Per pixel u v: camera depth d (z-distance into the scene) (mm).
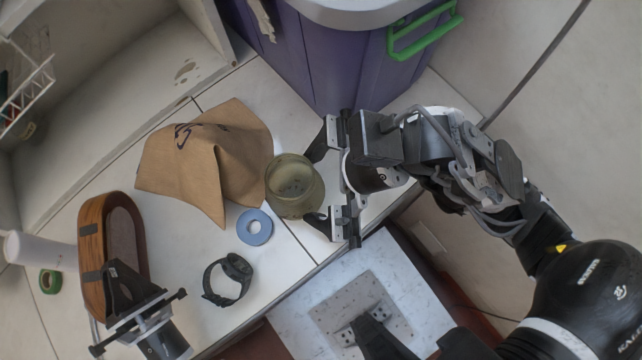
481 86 455
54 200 455
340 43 280
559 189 421
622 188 297
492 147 262
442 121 257
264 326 1221
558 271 183
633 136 249
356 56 298
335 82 353
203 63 540
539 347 143
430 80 523
